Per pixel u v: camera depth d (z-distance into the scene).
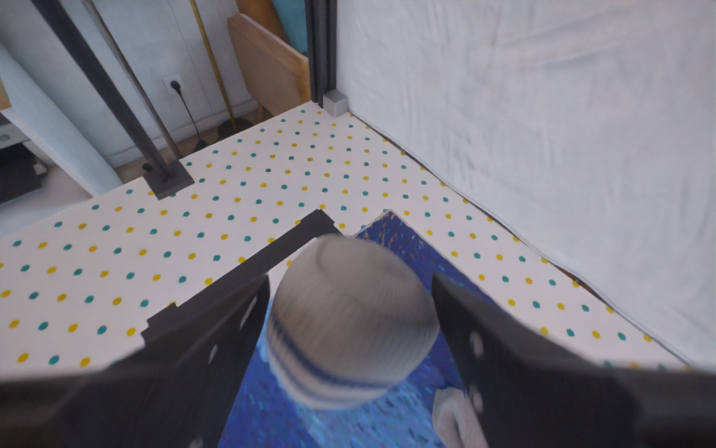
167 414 0.065
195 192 0.479
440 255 0.439
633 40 0.259
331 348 0.096
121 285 0.384
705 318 0.330
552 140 0.354
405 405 0.326
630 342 0.383
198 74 1.448
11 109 0.633
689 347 0.361
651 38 0.251
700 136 0.256
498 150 0.412
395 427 0.314
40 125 0.758
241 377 0.098
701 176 0.272
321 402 0.108
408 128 0.530
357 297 0.100
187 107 1.516
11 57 0.949
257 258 0.418
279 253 0.425
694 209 0.291
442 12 0.374
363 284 0.102
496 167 0.430
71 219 0.436
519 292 0.413
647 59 0.259
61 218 0.436
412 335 0.102
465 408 0.323
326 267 0.105
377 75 0.514
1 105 0.604
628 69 0.272
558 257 0.431
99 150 1.369
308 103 0.635
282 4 1.212
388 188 0.509
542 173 0.386
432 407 0.327
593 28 0.273
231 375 0.091
